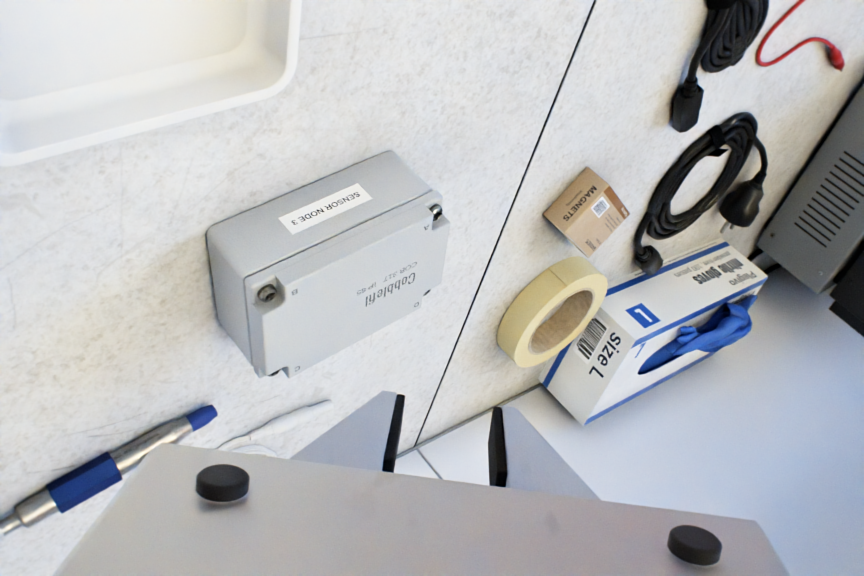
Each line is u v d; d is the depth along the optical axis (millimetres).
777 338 1104
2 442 466
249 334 472
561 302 825
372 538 97
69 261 413
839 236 994
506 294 738
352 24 428
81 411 490
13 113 341
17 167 362
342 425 180
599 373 856
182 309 487
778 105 844
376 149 502
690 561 101
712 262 951
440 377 764
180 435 542
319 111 453
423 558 95
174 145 407
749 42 701
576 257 774
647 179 765
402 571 92
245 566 89
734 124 790
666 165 771
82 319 444
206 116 408
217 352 534
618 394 897
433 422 821
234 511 99
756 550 105
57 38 334
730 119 785
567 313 826
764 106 823
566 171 663
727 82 738
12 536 526
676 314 861
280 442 659
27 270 401
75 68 347
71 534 564
